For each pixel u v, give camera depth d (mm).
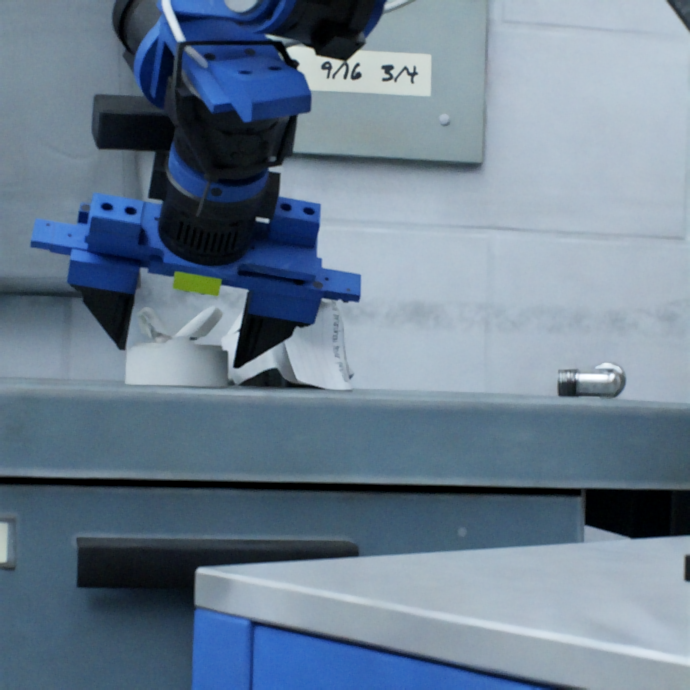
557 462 857
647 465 867
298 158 1542
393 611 547
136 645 819
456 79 1558
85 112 1418
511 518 859
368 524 844
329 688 573
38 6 1407
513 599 570
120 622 818
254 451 824
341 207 1550
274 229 986
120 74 1431
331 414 833
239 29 923
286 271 978
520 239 1585
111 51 1426
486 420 849
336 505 841
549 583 620
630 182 1609
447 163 1571
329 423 832
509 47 1585
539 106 1591
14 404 801
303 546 812
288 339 1137
